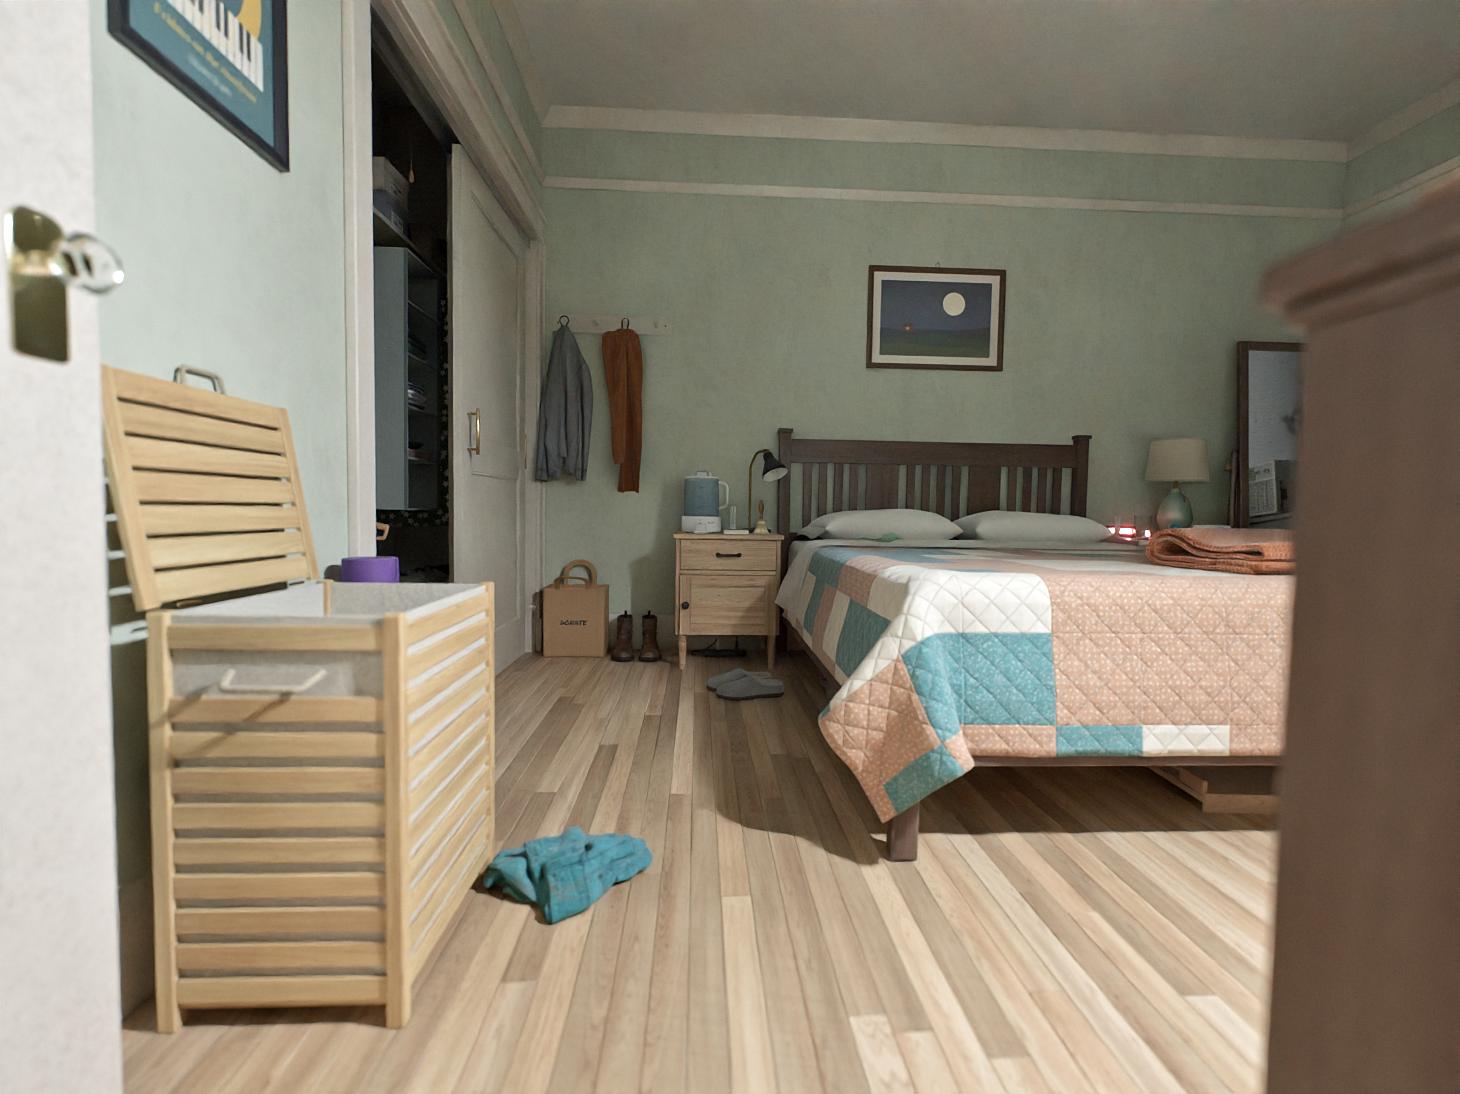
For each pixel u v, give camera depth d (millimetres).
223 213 1138
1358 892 307
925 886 1316
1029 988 1037
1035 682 1401
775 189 3413
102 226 909
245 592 1207
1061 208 3512
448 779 1122
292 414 1339
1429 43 2779
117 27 912
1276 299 343
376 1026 940
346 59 1502
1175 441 3310
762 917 1206
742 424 3486
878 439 3526
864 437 3522
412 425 2784
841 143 3438
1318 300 325
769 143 3420
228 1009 967
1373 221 294
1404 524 290
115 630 938
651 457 3472
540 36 2822
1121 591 1441
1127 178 3521
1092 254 3532
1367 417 306
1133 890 1313
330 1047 902
